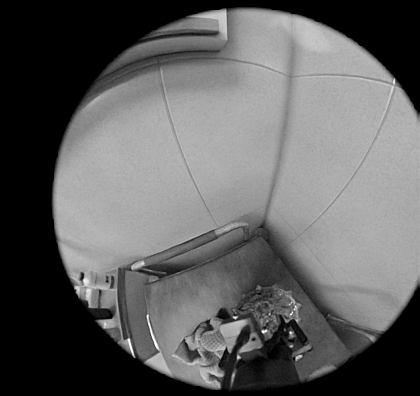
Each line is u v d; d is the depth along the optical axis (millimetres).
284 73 130
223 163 264
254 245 330
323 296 333
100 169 77
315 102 145
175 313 149
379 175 94
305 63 86
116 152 90
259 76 127
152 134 122
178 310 159
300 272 513
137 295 177
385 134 54
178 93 98
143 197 186
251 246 328
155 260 182
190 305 179
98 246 123
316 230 321
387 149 62
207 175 263
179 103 113
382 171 86
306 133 219
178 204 269
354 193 162
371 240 129
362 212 150
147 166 154
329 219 255
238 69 104
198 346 74
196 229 398
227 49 62
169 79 70
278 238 647
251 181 376
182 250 214
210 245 581
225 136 213
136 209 188
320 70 78
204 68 82
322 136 183
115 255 196
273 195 515
